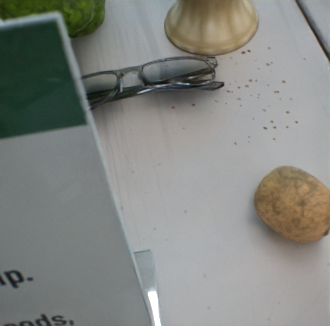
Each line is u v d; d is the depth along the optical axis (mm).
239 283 290
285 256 296
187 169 338
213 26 383
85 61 406
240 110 361
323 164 329
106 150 354
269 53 390
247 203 319
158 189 331
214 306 284
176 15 400
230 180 329
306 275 289
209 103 368
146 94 379
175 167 340
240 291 288
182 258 302
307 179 271
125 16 432
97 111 375
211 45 390
